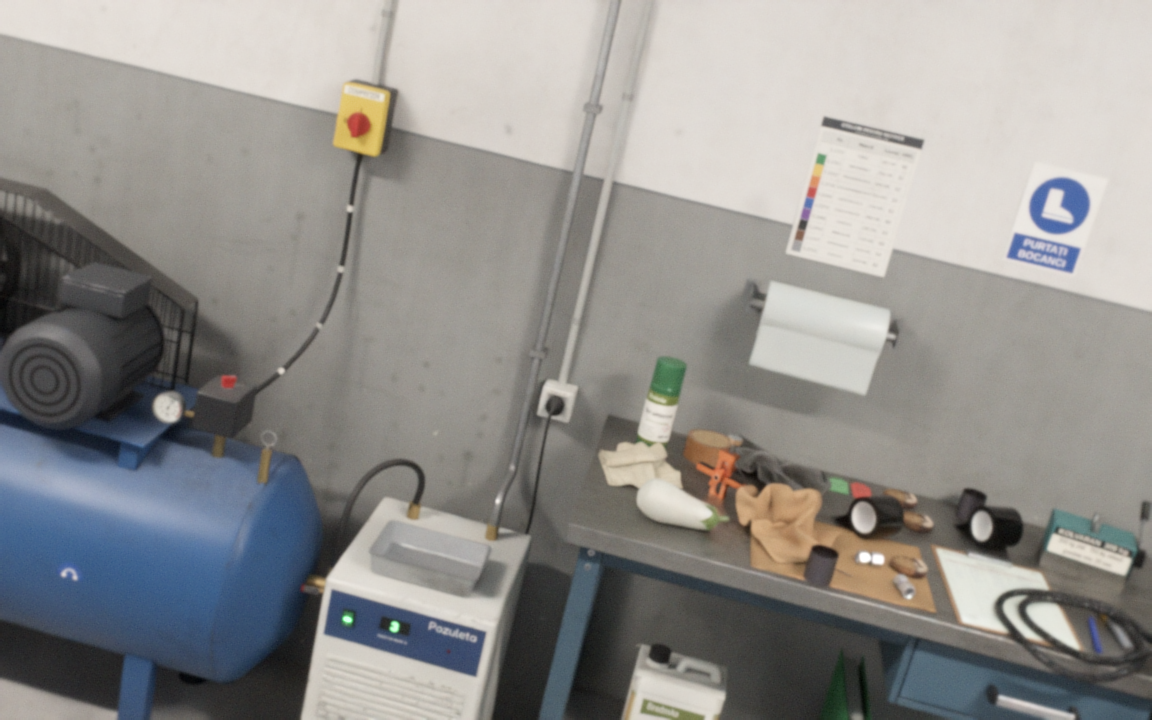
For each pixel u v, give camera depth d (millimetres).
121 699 2835
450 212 2964
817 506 2597
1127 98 2672
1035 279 2798
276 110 2965
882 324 2746
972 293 2827
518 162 2908
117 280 2785
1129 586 2726
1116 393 2836
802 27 2735
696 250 2898
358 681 2724
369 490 3185
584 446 3065
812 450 2980
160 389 2979
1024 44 2675
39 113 3058
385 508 3010
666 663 2833
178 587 2672
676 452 2898
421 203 2969
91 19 2976
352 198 2957
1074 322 2809
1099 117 2690
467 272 2996
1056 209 2750
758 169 2829
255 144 2994
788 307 2761
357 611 2681
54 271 3162
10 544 2707
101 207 3097
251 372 3151
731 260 2891
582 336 2994
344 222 3011
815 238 2846
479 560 2841
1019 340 2838
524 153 2901
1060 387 2852
